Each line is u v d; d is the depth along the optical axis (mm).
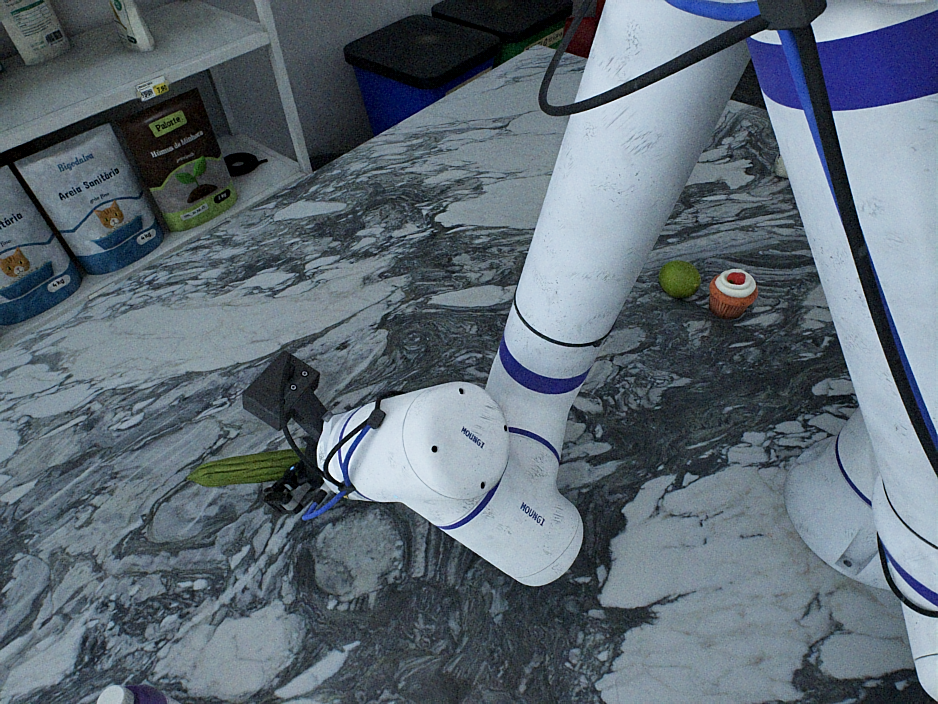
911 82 198
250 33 1459
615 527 764
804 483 745
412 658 669
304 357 968
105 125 1348
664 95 369
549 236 487
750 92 3073
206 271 1114
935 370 286
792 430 853
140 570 743
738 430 855
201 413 899
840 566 712
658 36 348
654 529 761
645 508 780
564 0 2223
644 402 892
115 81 1303
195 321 1028
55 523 787
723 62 355
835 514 701
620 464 824
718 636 676
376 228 1187
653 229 459
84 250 1419
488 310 1028
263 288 1079
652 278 1071
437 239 1160
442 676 656
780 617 687
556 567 599
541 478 599
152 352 983
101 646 685
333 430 599
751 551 739
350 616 700
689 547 744
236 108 1938
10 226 1274
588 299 506
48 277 1371
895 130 212
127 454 855
